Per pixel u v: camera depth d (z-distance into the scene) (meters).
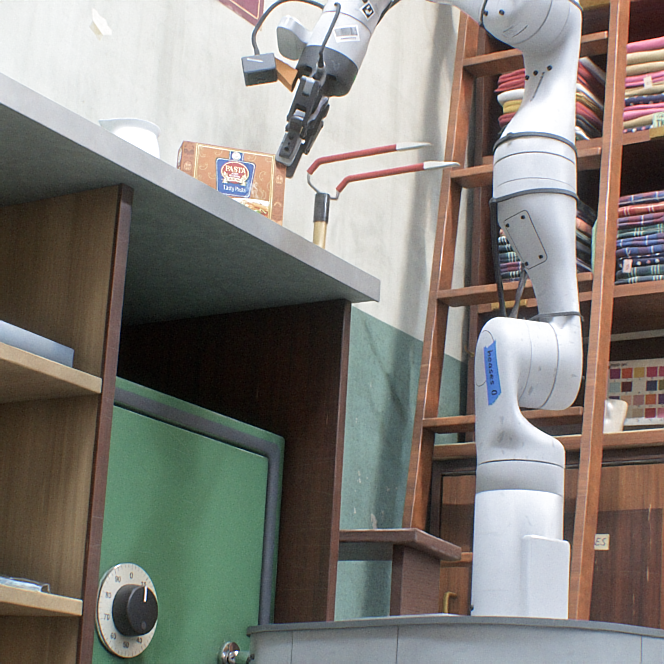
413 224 3.415
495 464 1.649
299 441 1.986
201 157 1.951
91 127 1.567
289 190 3.020
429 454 3.157
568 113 1.777
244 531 1.900
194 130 2.783
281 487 1.971
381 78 3.361
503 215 1.752
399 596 2.256
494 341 1.679
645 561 3.034
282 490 1.981
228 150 1.963
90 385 1.582
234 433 1.898
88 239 1.660
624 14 3.306
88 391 1.587
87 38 2.559
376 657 1.451
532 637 1.369
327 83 2.006
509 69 3.442
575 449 3.154
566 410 2.977
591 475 2.918
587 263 3.542
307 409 1.992
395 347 3.299
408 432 3.311
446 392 3.467
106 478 1.586
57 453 1.608
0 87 1.461
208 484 1.849
